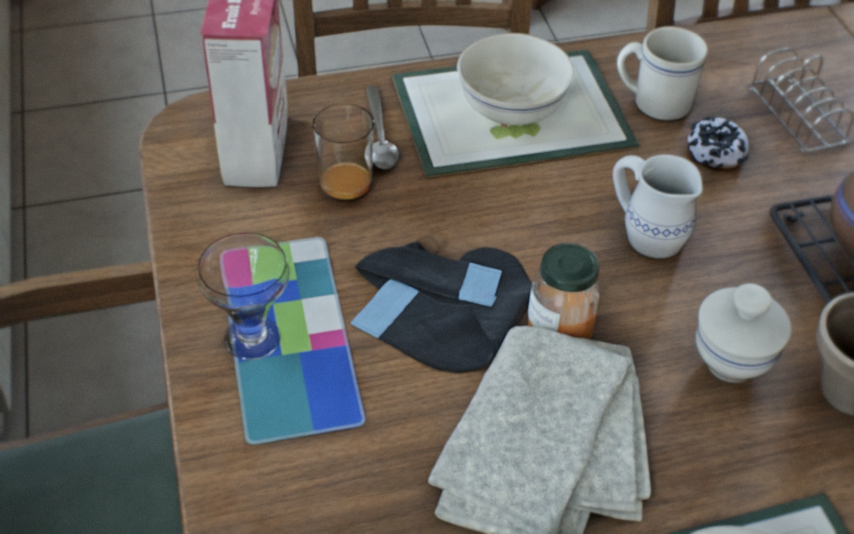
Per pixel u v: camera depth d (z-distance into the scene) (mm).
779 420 1230
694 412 1235
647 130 1556
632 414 1218
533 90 1583
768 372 1274
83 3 3048
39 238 2450
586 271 1224
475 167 1489
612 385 1207
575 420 1183
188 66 2872
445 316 1313
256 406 1225
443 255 1386
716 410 1237
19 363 2219
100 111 2744
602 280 1364
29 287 1425
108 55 2895
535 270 1372
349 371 1260
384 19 2031
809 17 1748
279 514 1137
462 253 1389
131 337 2270
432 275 1351
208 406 1225
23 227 2474
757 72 1650
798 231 1429
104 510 1463
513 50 1587
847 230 1321
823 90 1564
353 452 1189
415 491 1159
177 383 1245
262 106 1367
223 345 1283
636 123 1565
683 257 1393
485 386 1224
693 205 1346
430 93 1591
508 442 1163
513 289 1343
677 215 1336
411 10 2027
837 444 1210
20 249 2427
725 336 1207
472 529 1131
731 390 1256
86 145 2659
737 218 1442
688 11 3087
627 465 1162
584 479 1144
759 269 1382
